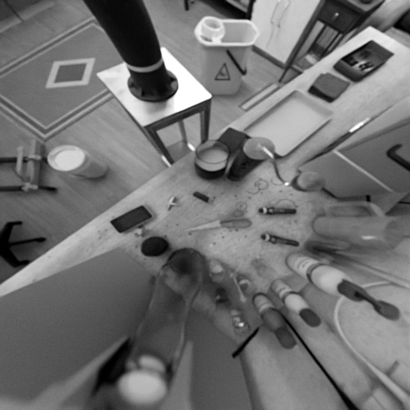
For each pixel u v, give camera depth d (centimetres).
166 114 45.9
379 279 26.5
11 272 111.2
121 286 24.0
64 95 132.4
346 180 28.1
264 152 20.7
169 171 35.6
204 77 118.2
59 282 18.4
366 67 39.3
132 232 33.4
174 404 6.6
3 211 117.5
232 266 32.7
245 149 20.7
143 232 33.4
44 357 12.4
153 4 149.0
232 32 101.3
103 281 22.6
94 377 8.6
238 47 95.3
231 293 31.9
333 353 22.2
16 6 133.6
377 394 16.6
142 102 46.4
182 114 48.7
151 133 50.3
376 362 18.9
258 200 34.9
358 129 27.7
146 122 45.4
